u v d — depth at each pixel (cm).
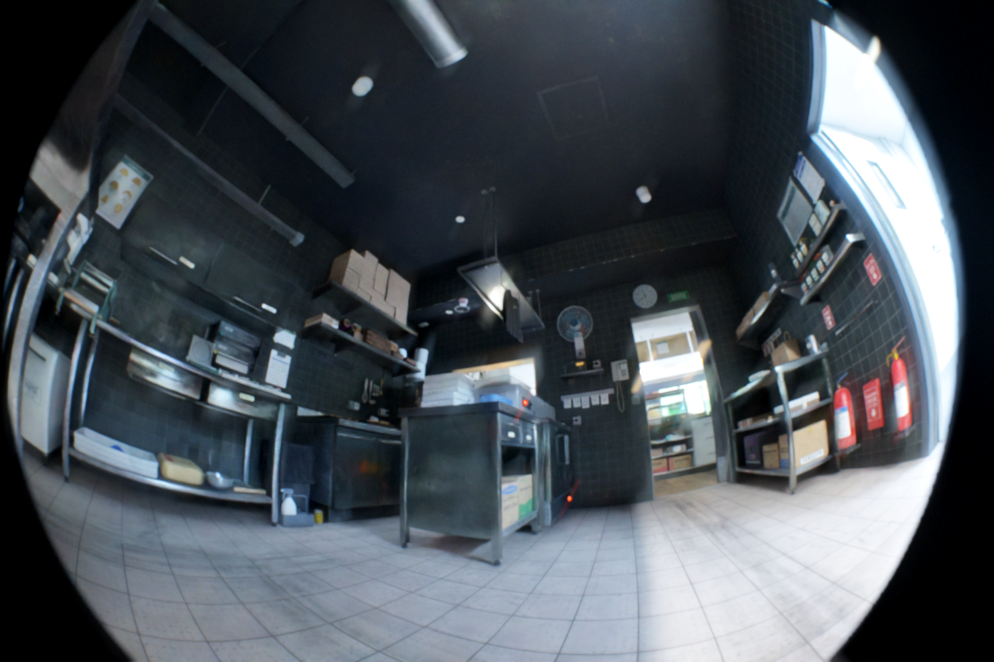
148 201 97.6
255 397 150.2
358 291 300.7
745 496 143.6
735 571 55.6
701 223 261.8
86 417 56.2
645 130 192.1
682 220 274.3
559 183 259.8
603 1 96.1
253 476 180.8
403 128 203.8
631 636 44.4
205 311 170.8
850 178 50.7
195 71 90.4
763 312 180.8
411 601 79.0
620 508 234.7
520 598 83.5
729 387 241.1
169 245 119.5
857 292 69.8
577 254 321.4
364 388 328.6
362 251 349.4
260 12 71.7
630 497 251.7
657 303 312.7
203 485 111.3
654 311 311.5
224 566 60.6
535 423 214.3
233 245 198.7
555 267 328.2
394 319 348.5
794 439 113.8
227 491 120.9
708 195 243.1
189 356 126.3
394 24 119.3
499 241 341.3
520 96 179.4
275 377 225.9
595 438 293.3
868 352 62.0
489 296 283.9
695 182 231.9
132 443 90.8
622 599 68.6
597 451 286.9
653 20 98.7
